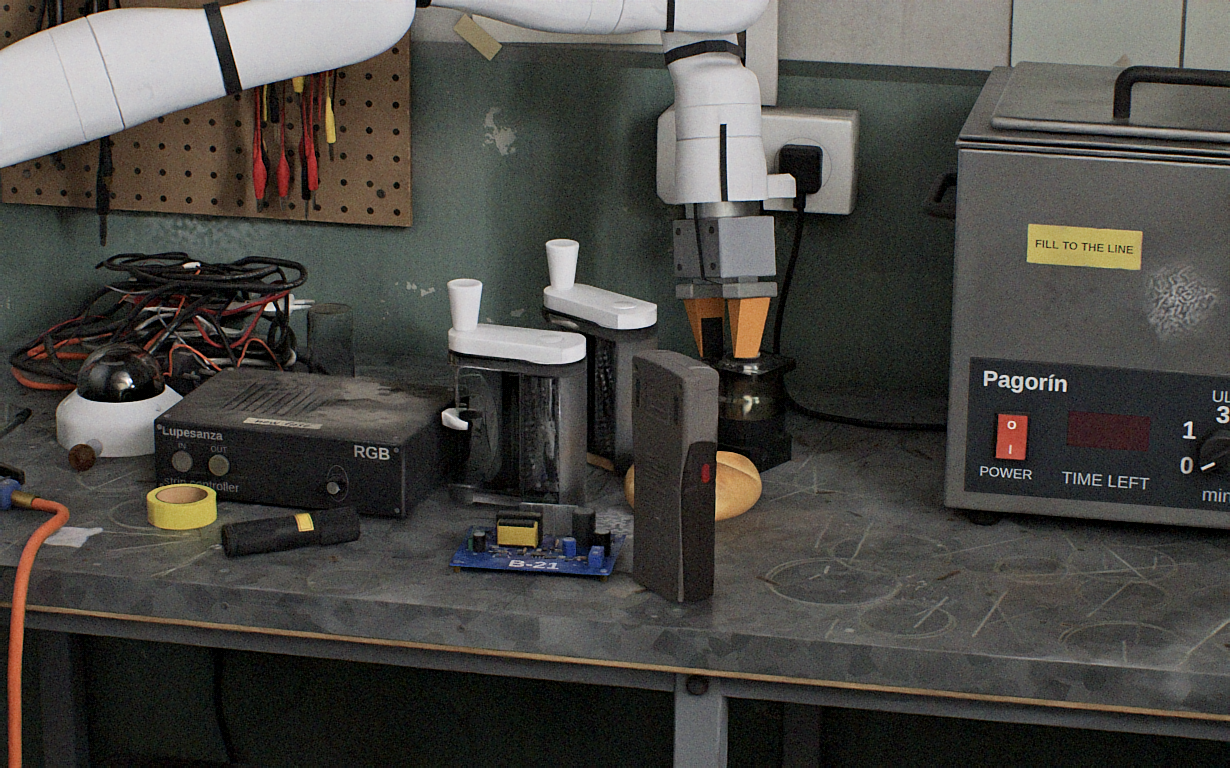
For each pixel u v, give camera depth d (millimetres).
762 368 2429
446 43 2665
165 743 2943
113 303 2813
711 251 2410
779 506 2373
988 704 2132
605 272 2698
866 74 2591
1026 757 2749
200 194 2743
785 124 2577
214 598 2202
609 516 2348
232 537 2237
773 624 2135
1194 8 2510
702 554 2157
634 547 2204
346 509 2275
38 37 2239
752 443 2441
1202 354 2237
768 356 2450
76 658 2898
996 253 2249
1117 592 2198
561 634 2149
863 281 2648
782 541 2297
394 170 2696
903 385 2668
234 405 2393
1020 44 2552
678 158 2427
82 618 2272
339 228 2741
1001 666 2084
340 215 2720
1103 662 2070
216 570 2227
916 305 2644
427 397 2420
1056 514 2300
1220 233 2207
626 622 2137
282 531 2251
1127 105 2239
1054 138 2217
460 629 2165
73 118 2231
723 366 2434
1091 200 2221
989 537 2309
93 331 2646
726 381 2428
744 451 2435
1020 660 2079
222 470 2357
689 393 2112
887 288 2645
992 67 2567
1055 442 2280
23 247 2816
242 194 2734
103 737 2957
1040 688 2082
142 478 2424
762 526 2329
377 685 2872
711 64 2425
